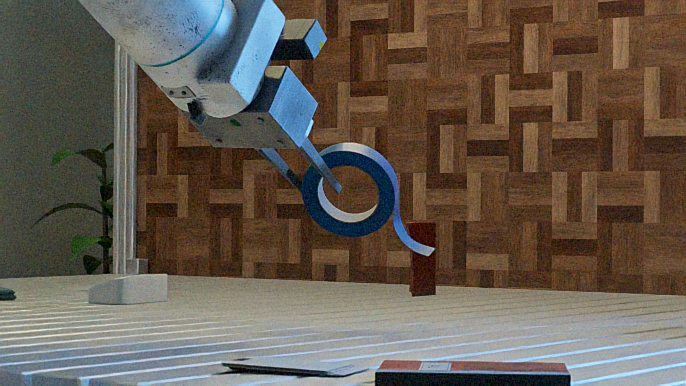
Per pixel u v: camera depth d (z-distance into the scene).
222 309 1.902
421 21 2.532
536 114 2.410
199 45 1.384
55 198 3.574
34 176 3.523
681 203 2.273
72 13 3.617
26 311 1.844
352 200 2.605
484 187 2.461
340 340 1.473
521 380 1.080
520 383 1.080
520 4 2.429
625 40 2.327
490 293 2.295
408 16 2.546
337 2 2.627
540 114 2.406
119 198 2.871
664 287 2.287
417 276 2.210
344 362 1.265
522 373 1.083
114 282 1.979
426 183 2.523
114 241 2.870
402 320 1.737
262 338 1.492
